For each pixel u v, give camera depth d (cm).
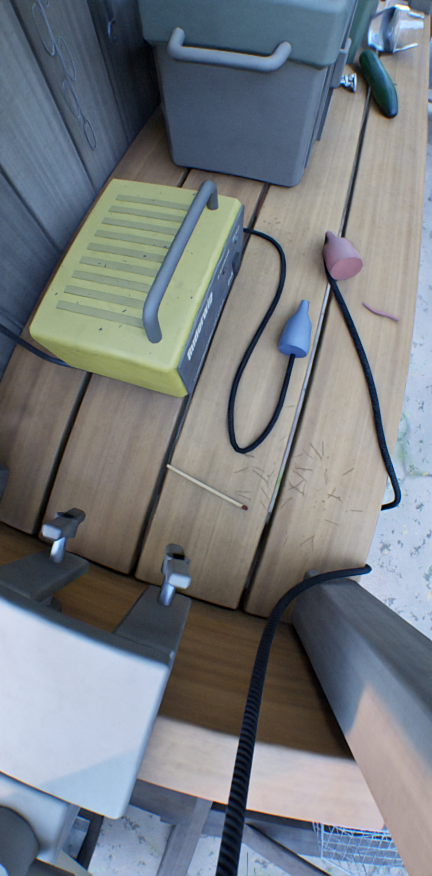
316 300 38.3
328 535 33.2
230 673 20.2
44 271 38.3
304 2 19.4
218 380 36.4
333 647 20.0
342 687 16.7
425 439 115.6
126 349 25.9
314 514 33.7
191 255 27.6
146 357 25.9
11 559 26.1
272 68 23.0
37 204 32.4
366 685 14.7
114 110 37.4
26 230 32.5
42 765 12.2
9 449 34.9
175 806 66.5
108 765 12.3
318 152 43.6
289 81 26.6
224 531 33.4
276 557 32.8
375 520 33.5
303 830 83.3
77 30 25.6
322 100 30.2
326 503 33.9
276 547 33.0
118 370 30.1
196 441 35.1
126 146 43.8
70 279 27.2
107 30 27.1
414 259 39.8
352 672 16.5
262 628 29.5
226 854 8.0
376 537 108.9
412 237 40.5
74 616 21.3
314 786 13.4
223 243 28.5
